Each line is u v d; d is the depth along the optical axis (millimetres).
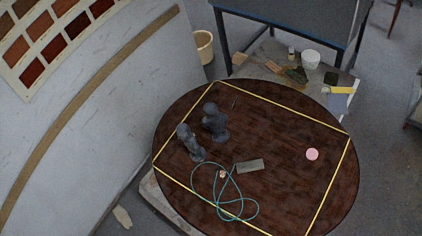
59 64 928
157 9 1361
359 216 1594
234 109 1171
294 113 1141
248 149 1059
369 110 2060
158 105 1792
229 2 1494
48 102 951
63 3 789
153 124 1830
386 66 2329
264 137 1085
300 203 922
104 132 1409
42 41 782
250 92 1219
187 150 1071
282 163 1016
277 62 1373
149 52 1482
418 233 1451
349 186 941
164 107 1865
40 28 737
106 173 1549
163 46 1567
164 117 1172
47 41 809
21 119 813
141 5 1240
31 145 911
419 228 1471
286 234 861
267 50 1428
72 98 1093
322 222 874
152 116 1783
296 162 1015
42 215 1061
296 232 862
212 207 932
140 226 1628
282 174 991
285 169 1002
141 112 1659
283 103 1173
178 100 1221
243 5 1464
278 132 1094
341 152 1023
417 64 2338
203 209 928
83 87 1131
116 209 1693
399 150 1836
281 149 1050
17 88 736
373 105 2085
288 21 1370
